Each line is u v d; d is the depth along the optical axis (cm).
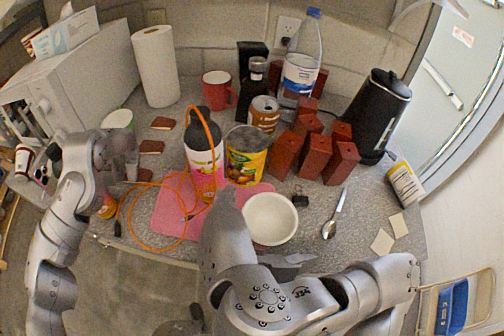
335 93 67.3
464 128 76.3
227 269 14.1
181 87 62.6
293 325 9.9
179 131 50.6
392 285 13.0
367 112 40.0
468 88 65.0
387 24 40.5
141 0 43.1
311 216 39.3
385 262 14.8
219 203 21.9
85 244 107.0
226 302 11.0
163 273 105.9
